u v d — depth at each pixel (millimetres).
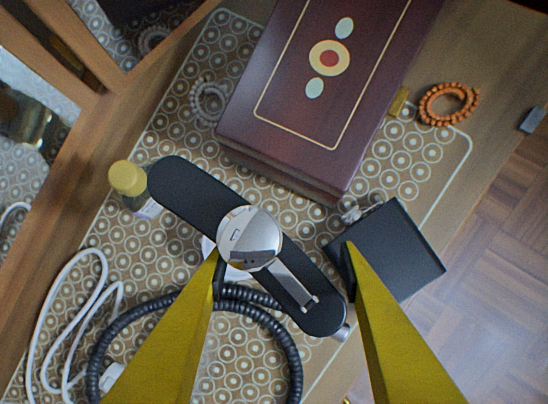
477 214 1030
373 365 110
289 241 153
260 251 141
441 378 95
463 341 1069
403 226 404
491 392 1062
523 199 999
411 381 96
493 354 1052
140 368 114
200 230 160
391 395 93
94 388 475
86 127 457
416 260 404
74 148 462
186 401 113
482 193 404
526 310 1022
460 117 393
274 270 151
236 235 142
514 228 1011
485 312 1048
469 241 1041
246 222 141
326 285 153
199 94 455
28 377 543
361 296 129
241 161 431
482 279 1042
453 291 1064
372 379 110
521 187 998
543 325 1015
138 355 118
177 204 160
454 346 1076
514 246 1015
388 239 409
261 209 140
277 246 141
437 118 398
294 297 152
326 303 154
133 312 474
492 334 1048
